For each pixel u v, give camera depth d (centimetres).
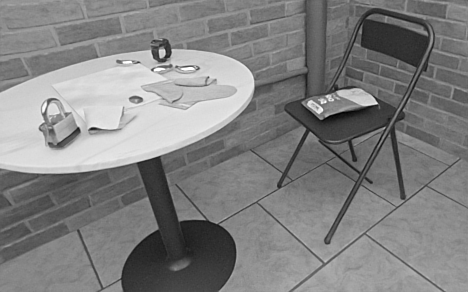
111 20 125.6
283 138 206.3
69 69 109.2
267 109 193.1
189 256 131.1
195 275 126.1
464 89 168.2
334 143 118.2
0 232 130.5
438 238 139.0
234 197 163.3
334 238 140.5
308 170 178.9
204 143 174.6
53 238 143.6
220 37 156.7
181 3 139.6
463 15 155.3
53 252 139.0
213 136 176.2
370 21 141.3
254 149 197.3
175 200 163.1
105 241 143.1
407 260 130.6
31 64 115.2
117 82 97.6
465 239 138.1
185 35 145.9
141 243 140.5
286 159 187.8
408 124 201.8
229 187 169.6
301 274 127.0
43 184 132.7
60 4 113.8
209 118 78.8
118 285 125.4
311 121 130.2
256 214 153.5
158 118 79.5
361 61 211.0
